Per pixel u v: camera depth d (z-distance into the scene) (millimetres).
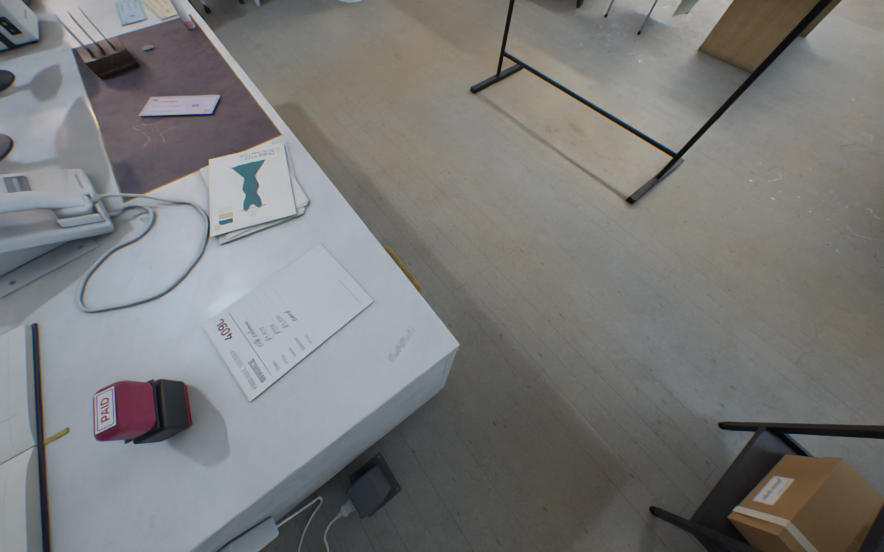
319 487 872
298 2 2412
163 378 358
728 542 659
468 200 1454
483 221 1395
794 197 1458
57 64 669
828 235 1355
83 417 338
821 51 2059
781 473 780
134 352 372
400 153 1605
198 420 337
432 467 950
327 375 359
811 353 1111
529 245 1333
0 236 379
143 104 601
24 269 424
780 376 1074
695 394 1047
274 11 2343
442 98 1825
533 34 2170
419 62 2006
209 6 2386
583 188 1487
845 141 1641
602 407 1029
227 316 392
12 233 387
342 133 1680
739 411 1022
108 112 590
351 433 366
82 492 306
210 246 444
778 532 650
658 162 1569
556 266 1284
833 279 1252
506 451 969
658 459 958
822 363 1095
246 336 380
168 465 317
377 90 1864
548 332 1151
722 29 1925
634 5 2372
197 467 316
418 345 375
